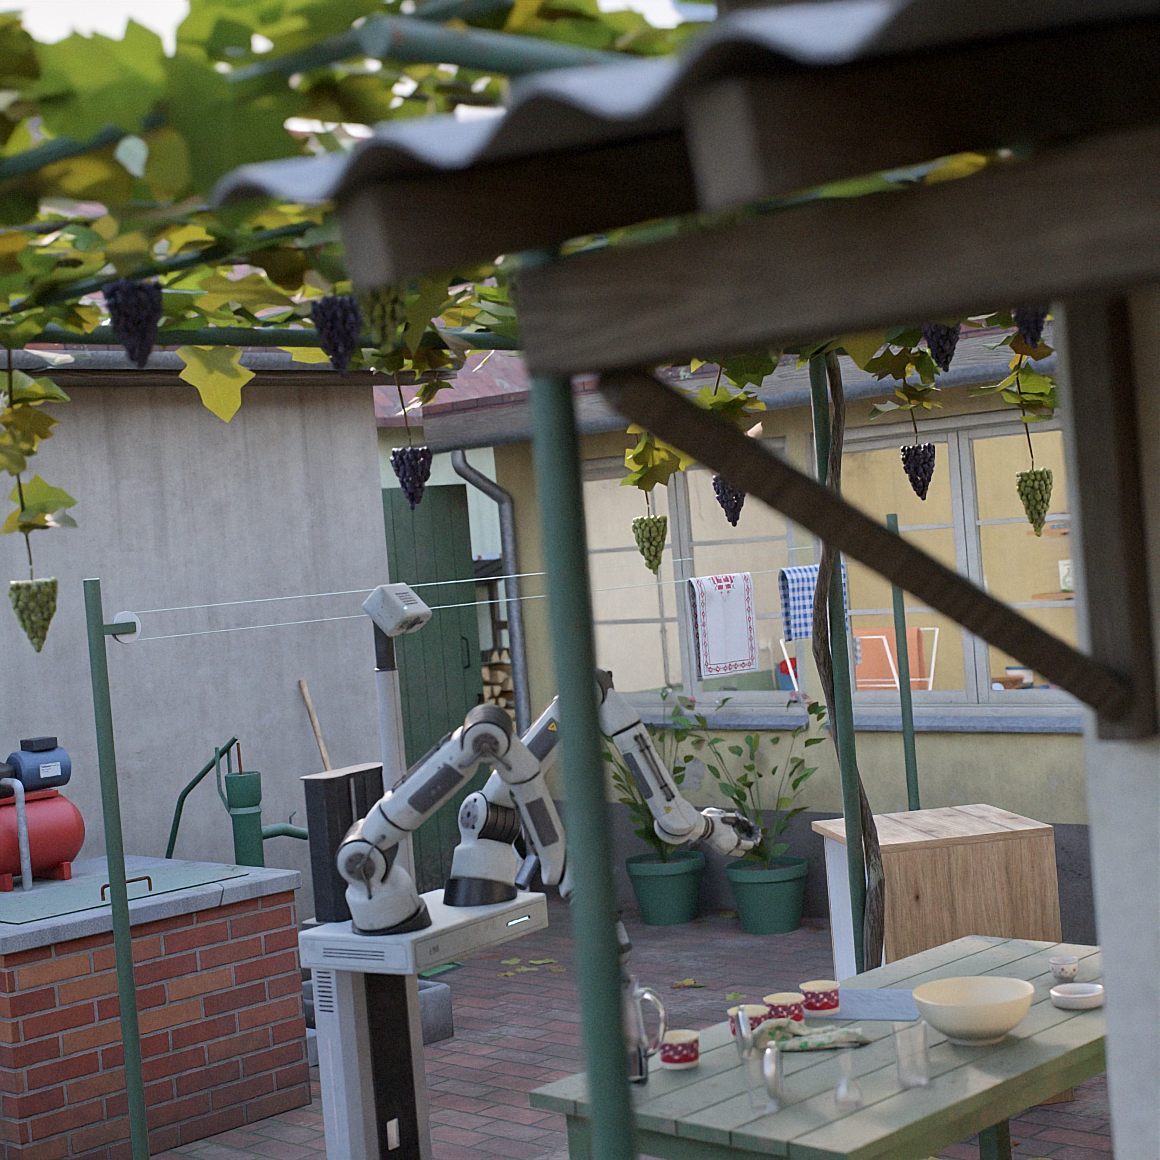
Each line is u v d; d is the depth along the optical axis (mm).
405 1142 4676
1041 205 1449
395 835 4276
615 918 2063
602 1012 2052
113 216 3167
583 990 2060
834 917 6670
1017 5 1345
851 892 5775
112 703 8106
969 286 1496
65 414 8008
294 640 8772
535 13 2594
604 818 2054
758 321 1638
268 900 6777
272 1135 6530
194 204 2882
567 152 1782
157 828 8233
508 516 10506
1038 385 5351
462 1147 6231
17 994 6098
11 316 4068
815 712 8982
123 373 7858
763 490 1964
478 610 15564
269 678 8667
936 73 1514
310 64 2122
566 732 2050
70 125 2287
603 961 2050
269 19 2321
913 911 6106
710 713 9785
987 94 1563
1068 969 4583
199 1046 6556
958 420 8676
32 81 2449
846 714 5751
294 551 8792
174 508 8357
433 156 1522
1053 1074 4103
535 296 1814
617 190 1826
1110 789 2523
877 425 8974
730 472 1932
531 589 10533
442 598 10566
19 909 6475
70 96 2253
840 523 2035
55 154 2474
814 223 1591
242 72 2203
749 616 7828
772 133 1370
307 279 3540
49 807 7060
